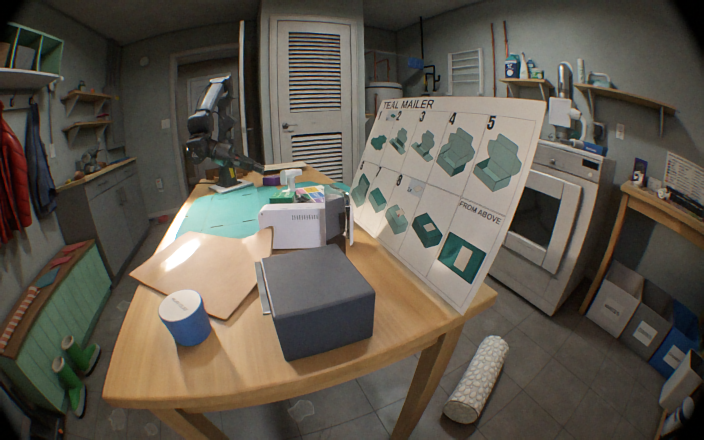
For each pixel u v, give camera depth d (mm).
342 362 252
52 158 870
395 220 457
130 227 1758
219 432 306
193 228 580
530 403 674
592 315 979
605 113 1003
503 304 1302
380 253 473
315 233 479
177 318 235
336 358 257
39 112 603
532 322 1117
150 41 1840
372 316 270
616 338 767
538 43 1319
